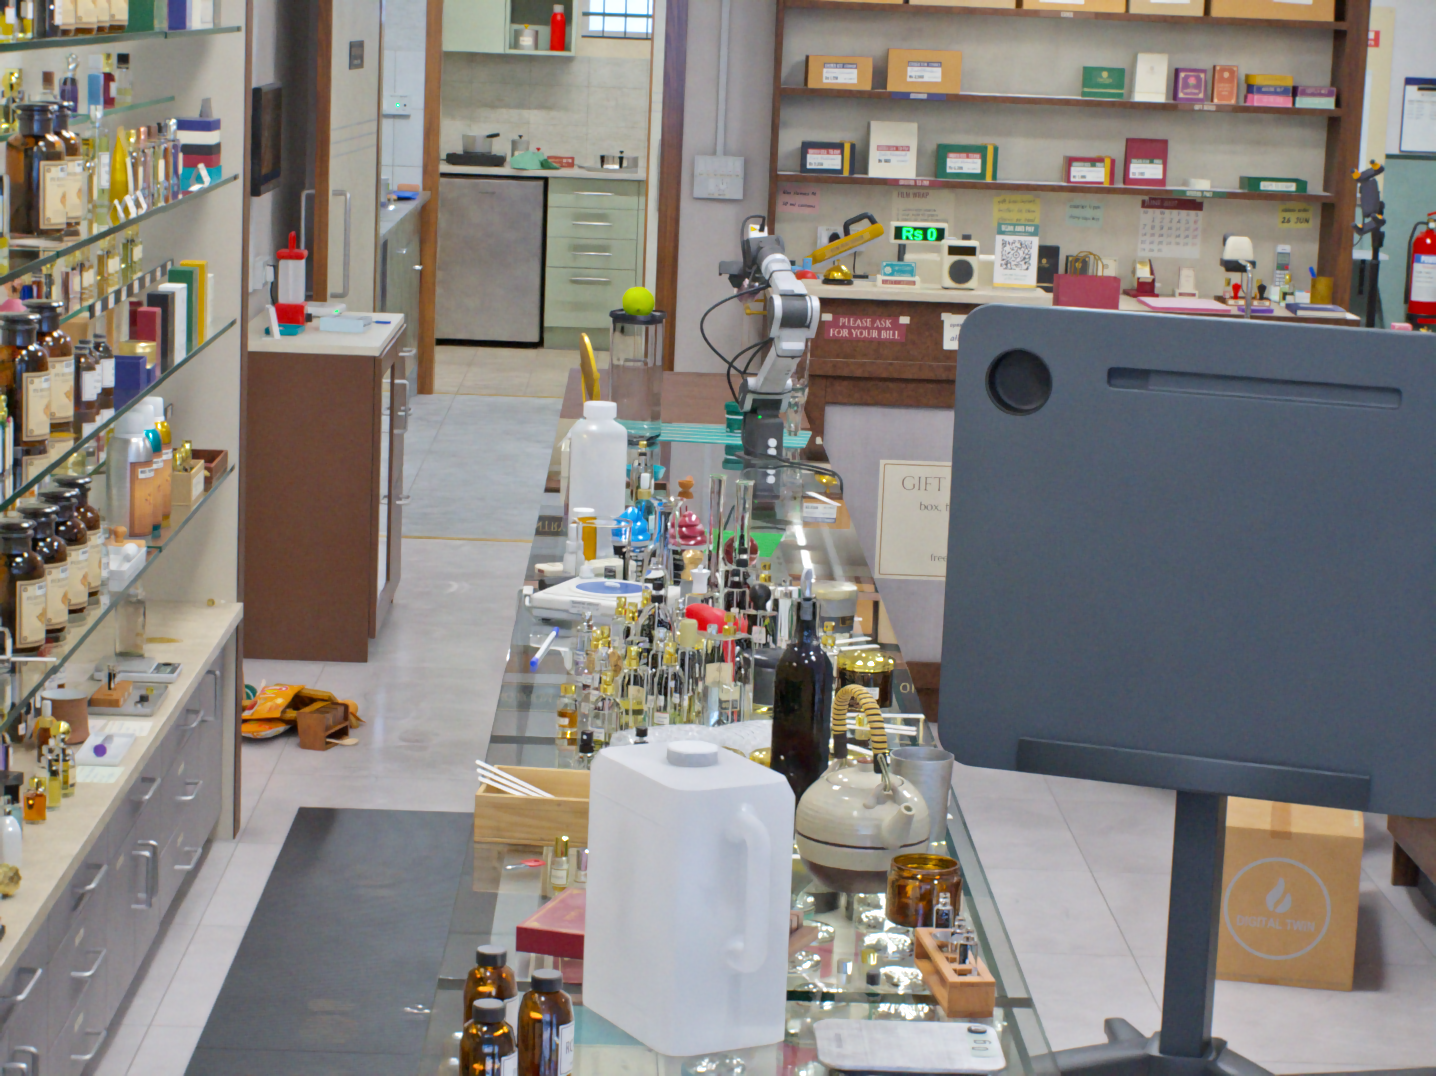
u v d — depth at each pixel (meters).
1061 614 4.950
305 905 6.237
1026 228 7.891
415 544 10.310
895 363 7.850
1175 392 4.845
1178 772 4.911
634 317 6.556
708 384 7.668
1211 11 9.963
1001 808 7.227
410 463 12.038
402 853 6.637
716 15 10.118
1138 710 4.934
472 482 11.640
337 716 7.577
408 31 13.806
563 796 3.605
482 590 9.574
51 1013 4.757
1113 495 4.896
